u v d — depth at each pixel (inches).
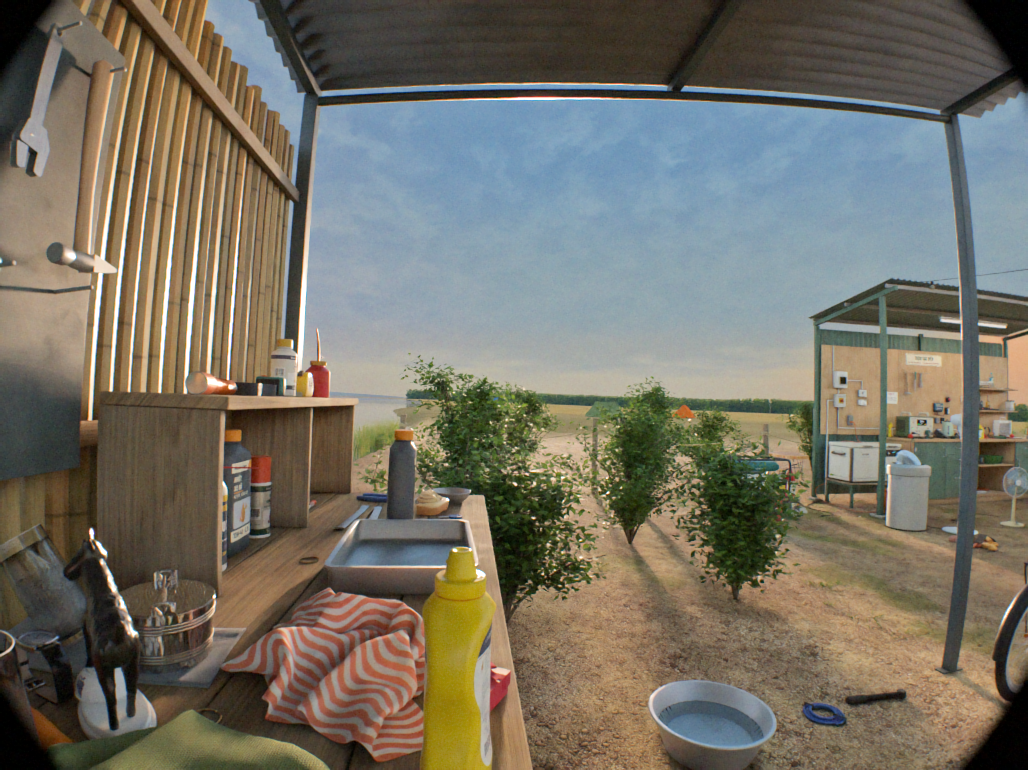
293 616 26.31
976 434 78.41
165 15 36.84
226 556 33.77
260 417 46.36
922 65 70.51
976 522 192.07
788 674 81.87
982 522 191.43
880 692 73.64
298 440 46.57
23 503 26.78
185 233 43.49
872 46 66.73
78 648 20.54
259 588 30.87
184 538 28.66
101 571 16.73
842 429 254.89
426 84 74.95
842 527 191.24
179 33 39.10
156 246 39.19
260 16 56.76
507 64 71.99
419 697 20.15
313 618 24.39
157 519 28.56
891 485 189.62
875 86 77.39
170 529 28.60
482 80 75.31
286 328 70.09
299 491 46.41
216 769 13.17
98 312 32.92
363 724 17.07
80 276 26.96
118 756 12.22
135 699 15.75
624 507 152.58
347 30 61.45
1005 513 206.46
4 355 21.65
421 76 73.82
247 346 59.36
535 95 74.67
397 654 20.90
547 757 61.70
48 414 24.89
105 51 26.32
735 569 111.00
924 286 208.47
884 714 67.32
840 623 101.96
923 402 259.66
